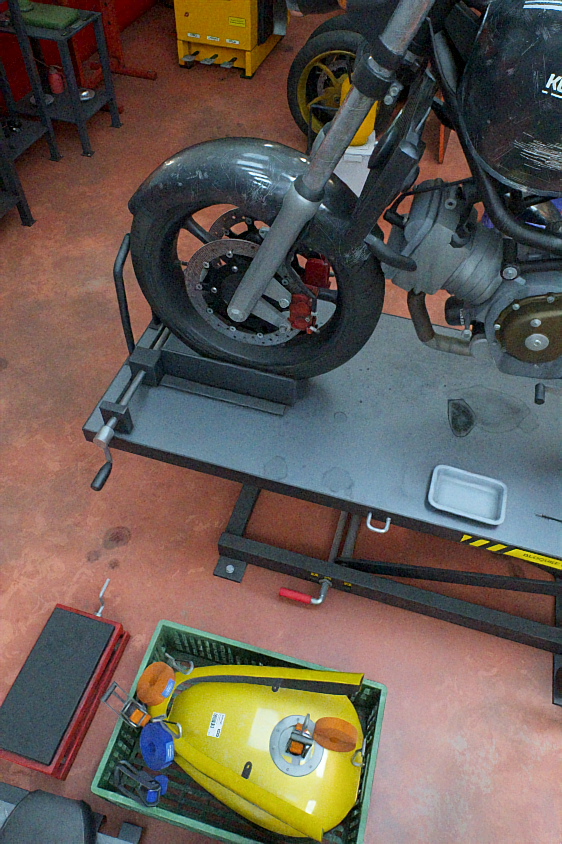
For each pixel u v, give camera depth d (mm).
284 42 4423
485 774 1538
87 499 1990
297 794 1269
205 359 1468
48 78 3337
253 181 1106
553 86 762
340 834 1447
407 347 1670
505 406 1549
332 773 1307
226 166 1105
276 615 1773
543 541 1312
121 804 1348
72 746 1507
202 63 4143
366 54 864
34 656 1565
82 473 2052
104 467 1425
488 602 1822
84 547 1884
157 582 1822
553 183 870
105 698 1384
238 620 1759
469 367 1631
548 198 1141
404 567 1727
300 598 1747
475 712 1628
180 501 1999
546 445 1476
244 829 1446
